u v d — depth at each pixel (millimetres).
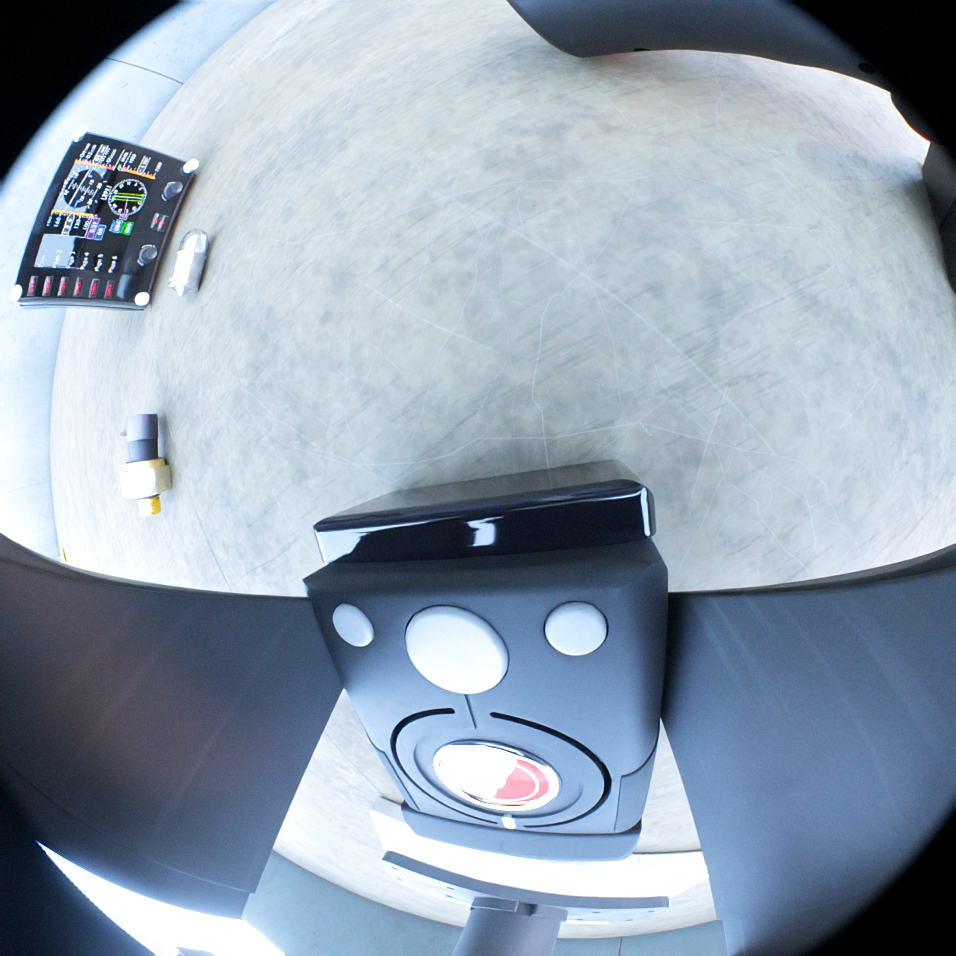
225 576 127
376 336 84
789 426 60
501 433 80
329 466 96
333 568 60
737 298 58
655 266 62
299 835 245
